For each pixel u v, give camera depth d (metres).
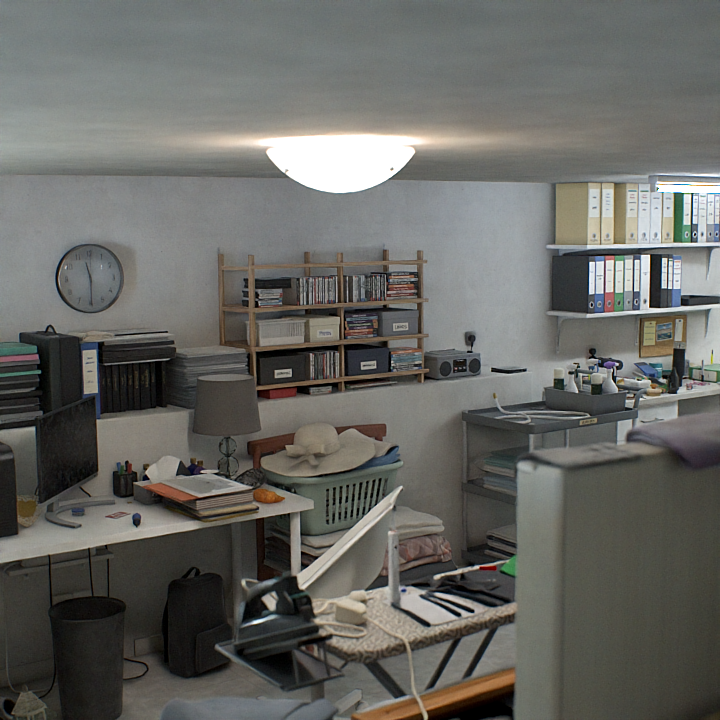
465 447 5.856
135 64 1.558
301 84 1.810
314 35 1.336
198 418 4.837
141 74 1.664
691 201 6.887
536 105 2.167
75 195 4.976
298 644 2.573
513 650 4.979
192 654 4.681
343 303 5.431
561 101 2.095
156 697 4.508
